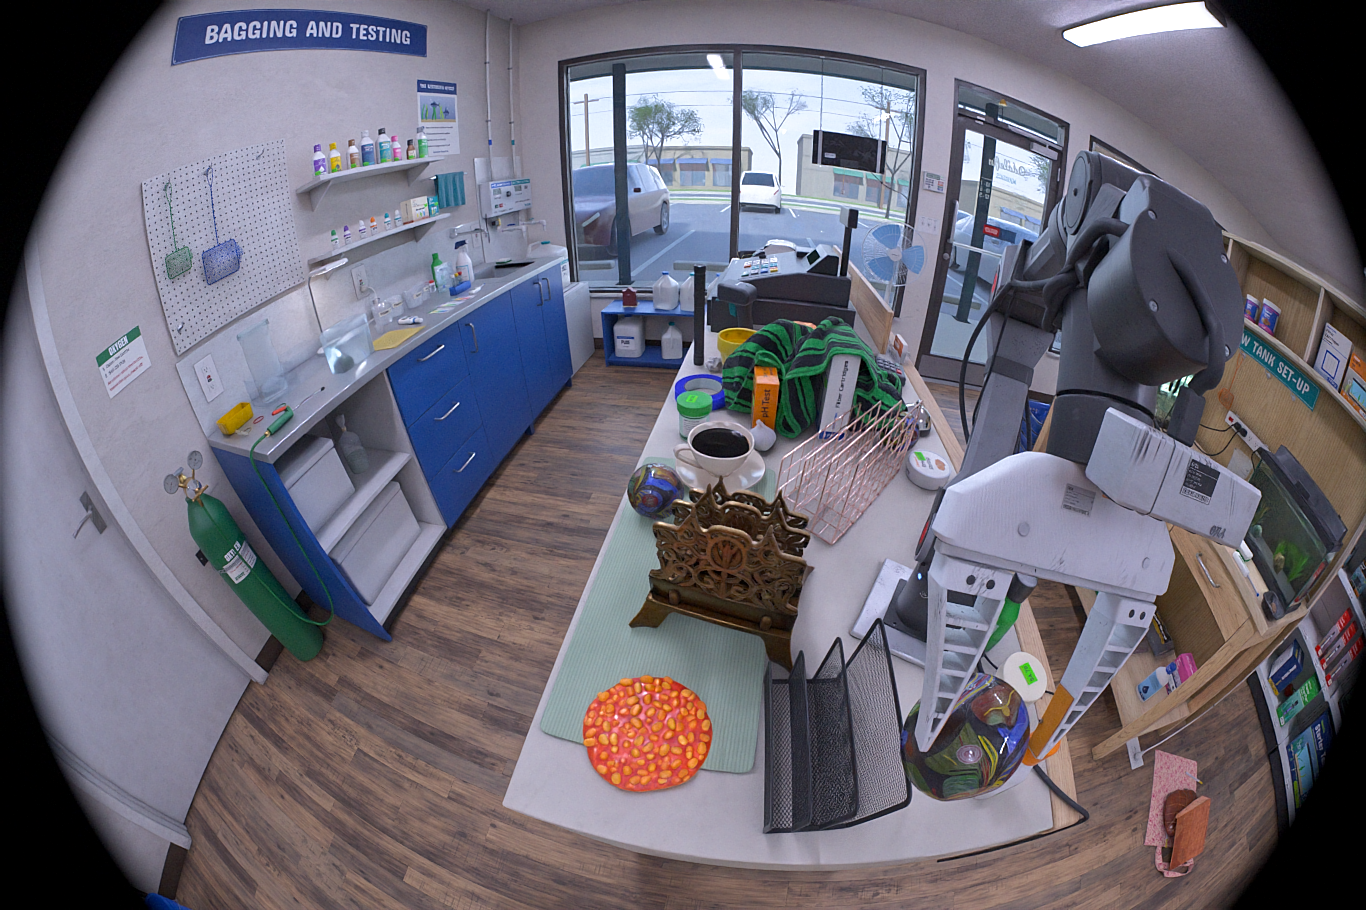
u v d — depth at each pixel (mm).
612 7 1743
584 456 2261
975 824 261
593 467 2187
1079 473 134
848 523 618
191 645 723
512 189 2386
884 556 564
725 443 672
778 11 1658
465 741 1063
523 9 1569
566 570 1659
